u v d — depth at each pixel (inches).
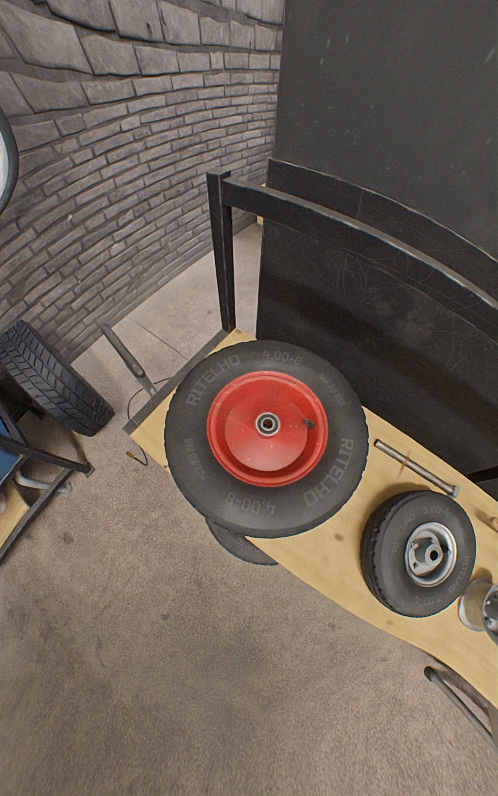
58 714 24.68
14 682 25.91
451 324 14.68
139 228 47.02
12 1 18.36
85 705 25.03
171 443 16.71
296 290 21.72
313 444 18.04
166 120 33.61
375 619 14.91
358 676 27.91
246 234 74.16
